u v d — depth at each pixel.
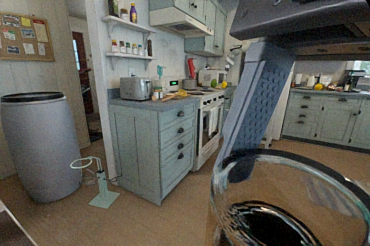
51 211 1.417
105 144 1.649
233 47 2.699
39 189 1.421
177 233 1.243
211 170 2.052
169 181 1.525
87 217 1.366
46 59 1.975
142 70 1.781
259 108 0.091
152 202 1.528
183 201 1.554
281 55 0.088
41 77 1.978
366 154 2.504
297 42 0.078
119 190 1.684
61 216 1.370
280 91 0.092
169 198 1.589
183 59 2.461
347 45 0.064
